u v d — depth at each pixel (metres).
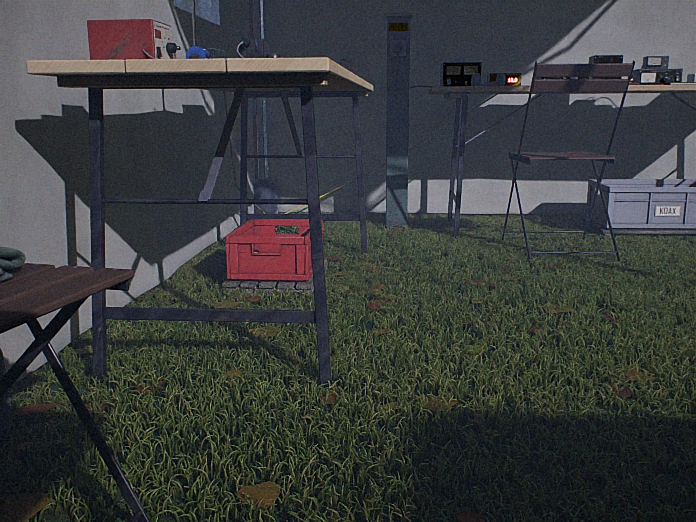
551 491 1.178
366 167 4.240
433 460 1.340
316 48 4.098
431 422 1.501
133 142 2.346
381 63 4.093
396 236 3.529
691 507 1.179
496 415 1.479
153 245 2.520
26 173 1.681
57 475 1.291
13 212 1.631
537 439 1.394
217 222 3.398
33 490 1.206
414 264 2.904
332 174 4.254
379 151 4.213
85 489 1.228
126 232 2.299
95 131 1.582
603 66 2.836
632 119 4.044
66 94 1.889
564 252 2.995
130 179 2.325
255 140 4.258
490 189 4.193
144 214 2.444
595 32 3.959
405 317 2.161
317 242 1.588
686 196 3.507
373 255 3.099
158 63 1.390
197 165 3.079
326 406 1.528
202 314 1.652
